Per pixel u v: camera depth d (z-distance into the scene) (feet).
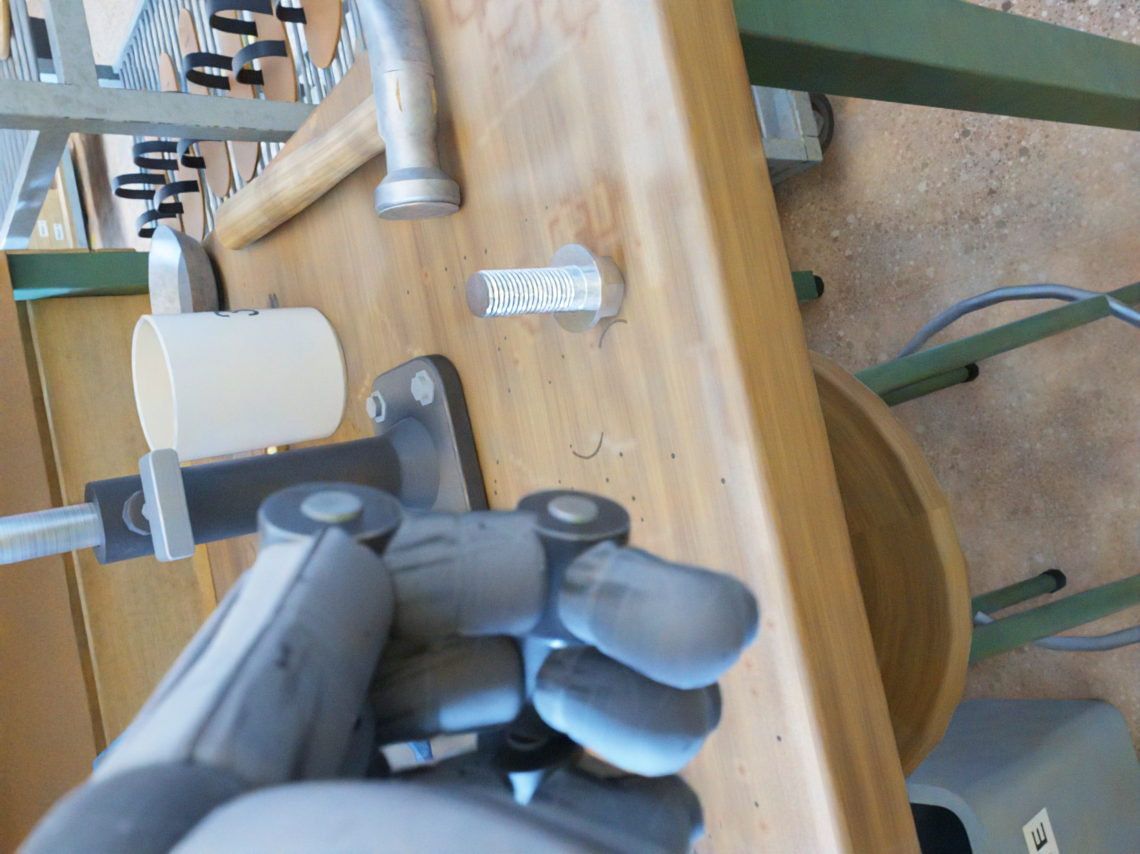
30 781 2.195
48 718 2.236
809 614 0.976
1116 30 3.187
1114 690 3.488
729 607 0.267
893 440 1.752
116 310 2.602
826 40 1.335
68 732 2.255
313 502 0.278
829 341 4.274
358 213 1.621
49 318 2.500
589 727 0.299
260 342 1.655
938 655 1.733
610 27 1.060
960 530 3.888
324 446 1.392
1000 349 2.363
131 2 12.110
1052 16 3.340
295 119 2.364
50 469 2.554
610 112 1.079
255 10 3.027
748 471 0.986
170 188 3.862
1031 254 3.507
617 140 1.076
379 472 1.399
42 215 13.668
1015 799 2.887
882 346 4.060
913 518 1.734
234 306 2.193
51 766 2.224
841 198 4.122
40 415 2.561
